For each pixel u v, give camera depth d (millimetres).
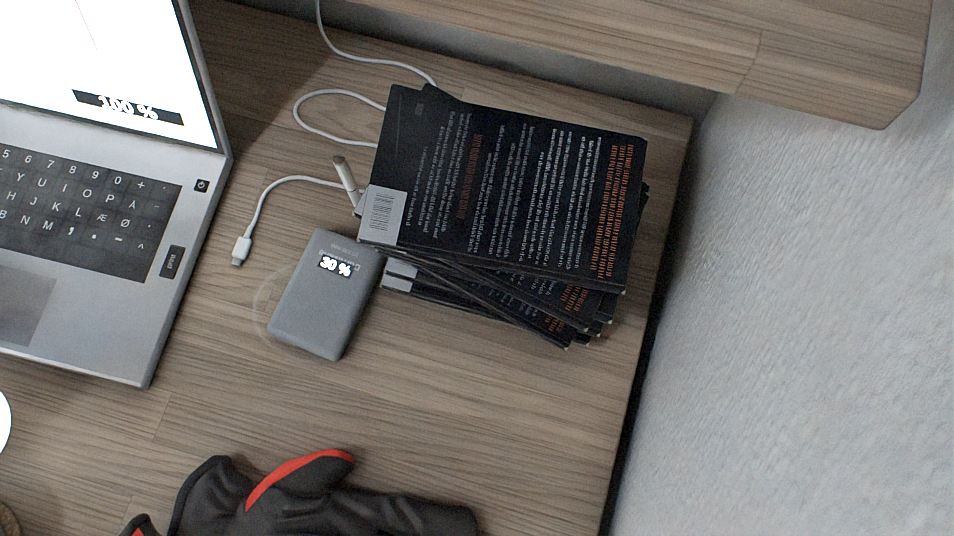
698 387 447
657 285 729
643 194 538
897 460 200
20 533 594
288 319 622
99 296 640
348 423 619
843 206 291
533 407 621
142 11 560
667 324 613
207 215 661
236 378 631
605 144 518
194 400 626
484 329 641
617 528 587
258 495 583
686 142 690
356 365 633
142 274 645
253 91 709
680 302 582
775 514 275
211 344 639
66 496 605
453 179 506
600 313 535
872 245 254
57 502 604
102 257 650
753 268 397
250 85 711
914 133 245
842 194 296
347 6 715
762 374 334
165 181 670
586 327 511
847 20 193
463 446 613
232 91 709
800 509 254
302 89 709
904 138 252
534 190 508
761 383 332
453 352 635
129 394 628
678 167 682
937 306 202
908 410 202
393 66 715
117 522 599
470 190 505
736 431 349
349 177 561
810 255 313
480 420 619
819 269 298
